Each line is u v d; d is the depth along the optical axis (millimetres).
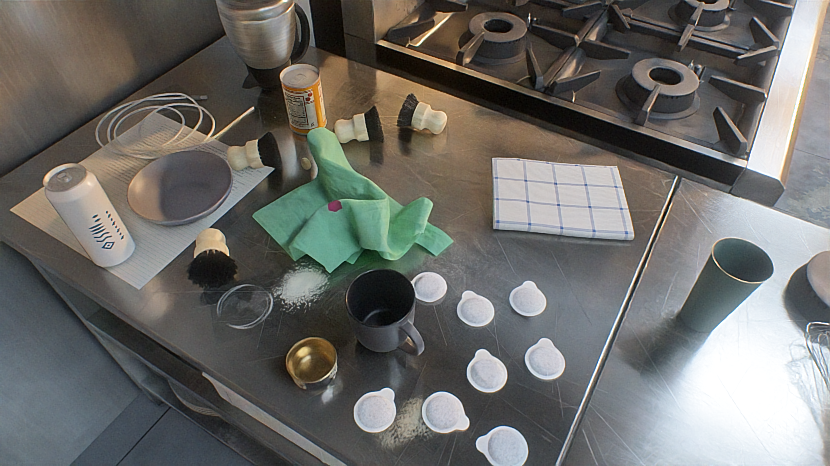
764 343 779
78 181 748
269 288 834
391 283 757
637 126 1054
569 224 902
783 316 808
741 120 1085
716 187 1036
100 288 831
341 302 818
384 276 750
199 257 800
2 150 990
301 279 844
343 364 753
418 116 1037
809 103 2519
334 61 1233
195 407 1363
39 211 932
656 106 1151
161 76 1191
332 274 851
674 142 1024
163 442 1503
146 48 1160
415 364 754
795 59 1210
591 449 681
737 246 728
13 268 1099
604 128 1078
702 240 901
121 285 835
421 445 683
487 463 669
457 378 741
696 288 752
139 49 1146
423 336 782
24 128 1008
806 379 744
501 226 901
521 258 874
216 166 960
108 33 1074
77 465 1462
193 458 1476
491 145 1051
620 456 676
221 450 1491
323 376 737
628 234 890
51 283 1112
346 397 722
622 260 873
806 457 677
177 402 1400
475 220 926
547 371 739
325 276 849
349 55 1307
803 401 723
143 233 902
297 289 832
